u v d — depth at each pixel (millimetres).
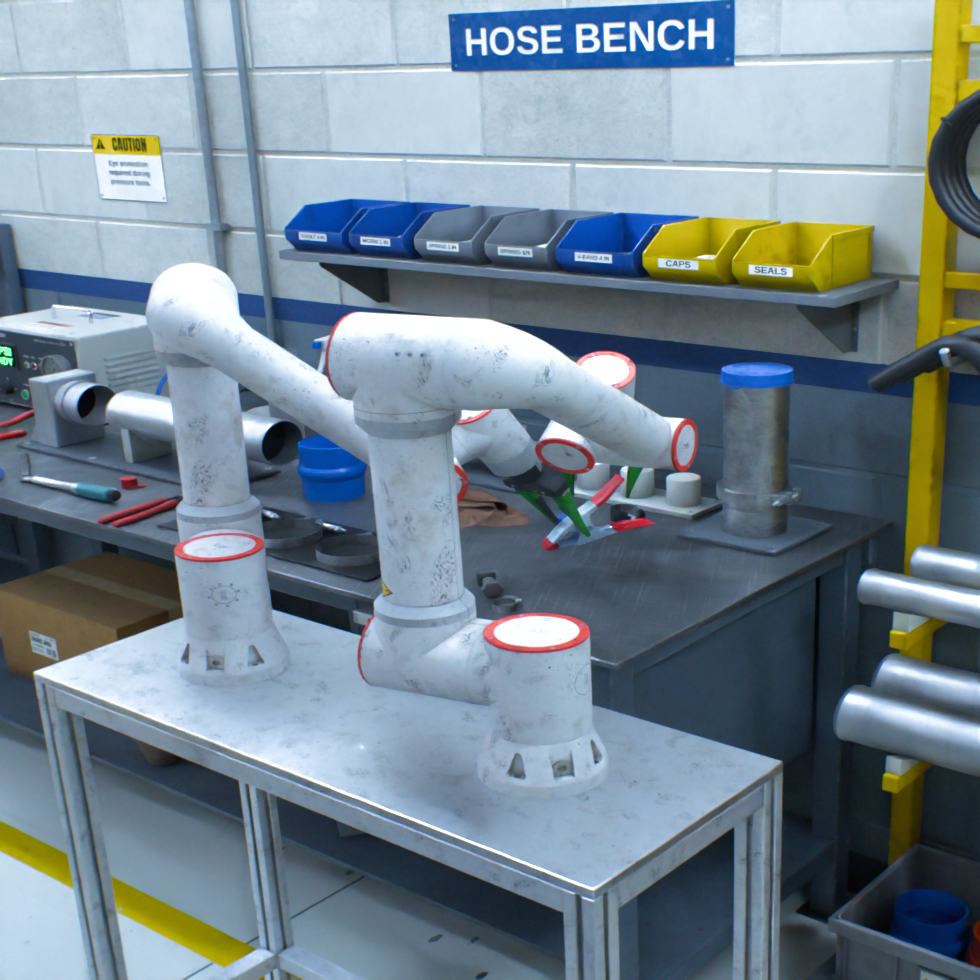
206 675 2053
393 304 3169
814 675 2791
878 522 2551
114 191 3636
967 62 2222
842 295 2303
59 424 3189
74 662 2155
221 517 2129
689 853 1668
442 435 1668
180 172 3463
